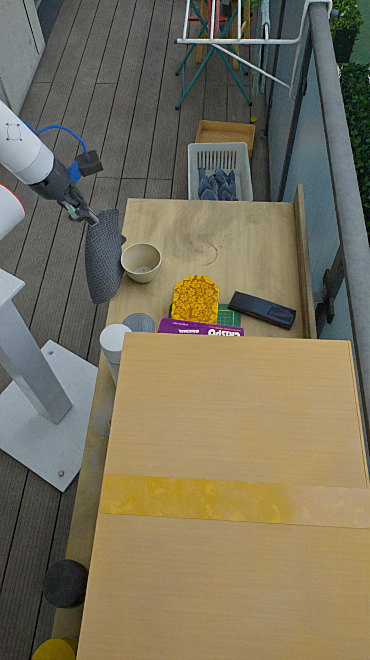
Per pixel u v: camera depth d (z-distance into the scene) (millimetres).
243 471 619
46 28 3546
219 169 2565
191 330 901
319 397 670
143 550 573
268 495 602
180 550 572
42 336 2159
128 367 701
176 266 1256
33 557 1687
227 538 578
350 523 583
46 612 1599
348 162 1096
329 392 673
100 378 1092
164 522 589
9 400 1987
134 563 566
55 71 3252
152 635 528
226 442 639
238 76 3173
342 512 590
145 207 1370
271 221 1331
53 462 1848
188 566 563
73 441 1889
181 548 573
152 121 2946
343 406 662
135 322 1048
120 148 2821
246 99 2971
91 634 530
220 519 589
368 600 541
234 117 2948
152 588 552
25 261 2389
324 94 1238
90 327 2179
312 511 591
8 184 2683
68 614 852
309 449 632
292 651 518
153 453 634
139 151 2803
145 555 570
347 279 938
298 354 706
